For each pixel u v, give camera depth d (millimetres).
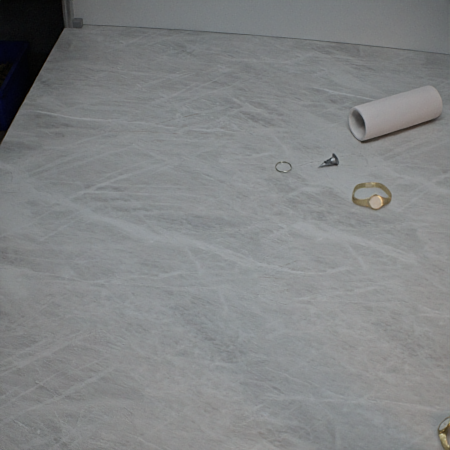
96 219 1508
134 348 1311
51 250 1455
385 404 1239
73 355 1300
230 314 1358
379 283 1405
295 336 1328
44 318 1351
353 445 1191
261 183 1575
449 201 1545
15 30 3058
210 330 1336
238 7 1891
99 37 1931
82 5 1938
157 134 1676
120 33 1942
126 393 1252
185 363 1291
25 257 1444
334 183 1577
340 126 1697
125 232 1486
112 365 1288
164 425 1214
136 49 1893
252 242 1470
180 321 1348
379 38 1894
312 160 1622
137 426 1213
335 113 1727
